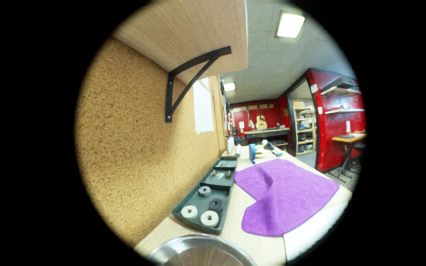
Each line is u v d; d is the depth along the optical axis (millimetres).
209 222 98
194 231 83
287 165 275
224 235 76
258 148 687
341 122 507
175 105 184
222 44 125
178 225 90
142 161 113
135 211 61
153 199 108
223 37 106
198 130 352
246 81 1441
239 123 2800
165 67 161
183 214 113
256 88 1732
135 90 101
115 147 67
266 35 436
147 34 55
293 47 468
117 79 60
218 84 834
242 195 184
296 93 1761
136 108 108
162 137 172
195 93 346
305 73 819
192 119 315
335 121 573
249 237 65
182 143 245
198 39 105
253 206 131
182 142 245
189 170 257
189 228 88
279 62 802
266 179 219
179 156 223
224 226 96
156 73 144
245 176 281
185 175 232
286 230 51
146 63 110
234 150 674
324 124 682
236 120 2828
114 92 61
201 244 52
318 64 516
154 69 136
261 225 82
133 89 96
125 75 73
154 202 107
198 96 374
